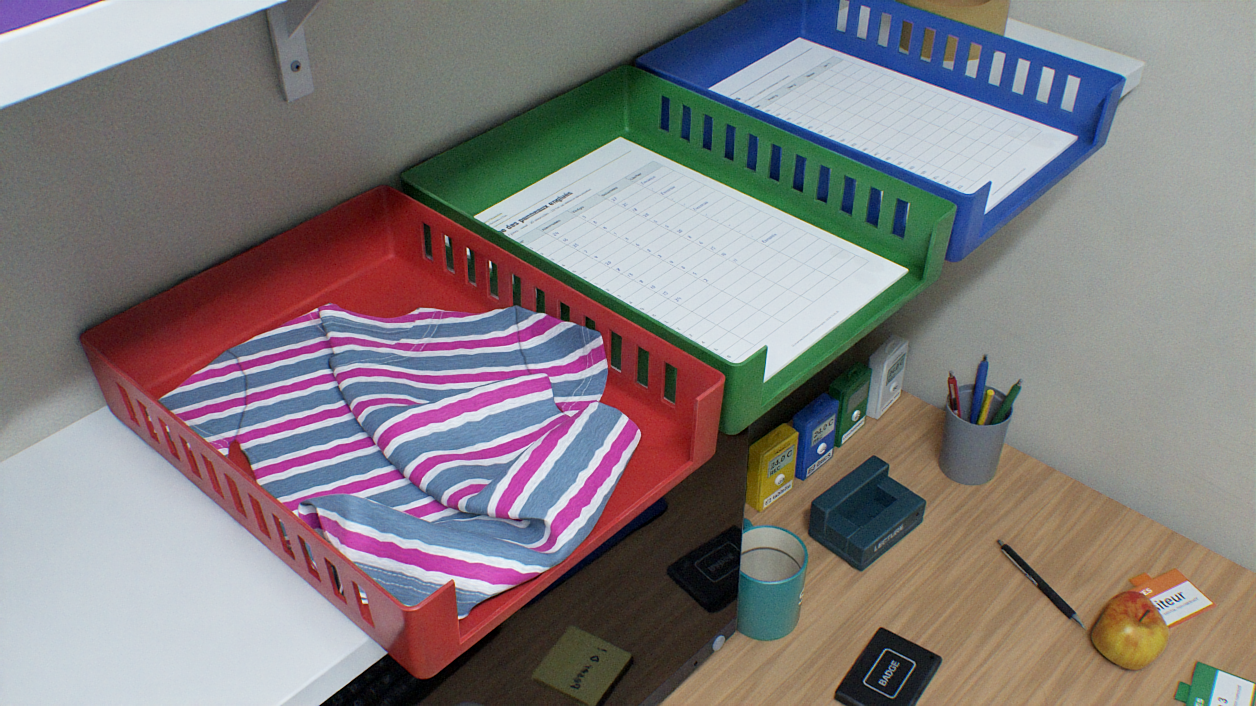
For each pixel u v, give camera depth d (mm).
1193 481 1475
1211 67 1237
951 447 1538
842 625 1398
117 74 790
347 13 897
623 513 782
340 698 839
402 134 983
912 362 1692
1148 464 1507
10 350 816
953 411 1530
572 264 993
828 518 1457
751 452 1484
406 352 910
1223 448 1427
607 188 1077
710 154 1098
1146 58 1278
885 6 1225
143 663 714
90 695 698
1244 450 1410
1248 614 1403
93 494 816
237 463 831
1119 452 1528
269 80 873
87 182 806
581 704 1095
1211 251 1326
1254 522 1444
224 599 749
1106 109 1090
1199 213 1316
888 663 1339
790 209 1054
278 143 901
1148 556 1469
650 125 1134
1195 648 1369
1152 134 1311
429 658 691
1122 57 1265
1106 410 1512
